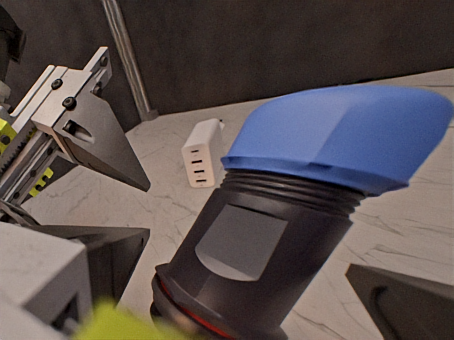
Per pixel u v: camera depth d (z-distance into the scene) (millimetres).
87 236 63
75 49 544
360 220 146
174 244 218
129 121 669
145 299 188
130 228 88
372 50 241
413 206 137
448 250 114
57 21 510
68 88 109
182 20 396
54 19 507
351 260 132
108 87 609
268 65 328
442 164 146
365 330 108
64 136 104
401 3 208
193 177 260
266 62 328
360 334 108
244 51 348
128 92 623
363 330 108
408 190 145
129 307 190
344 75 271
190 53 421
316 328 118
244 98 393
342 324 114
